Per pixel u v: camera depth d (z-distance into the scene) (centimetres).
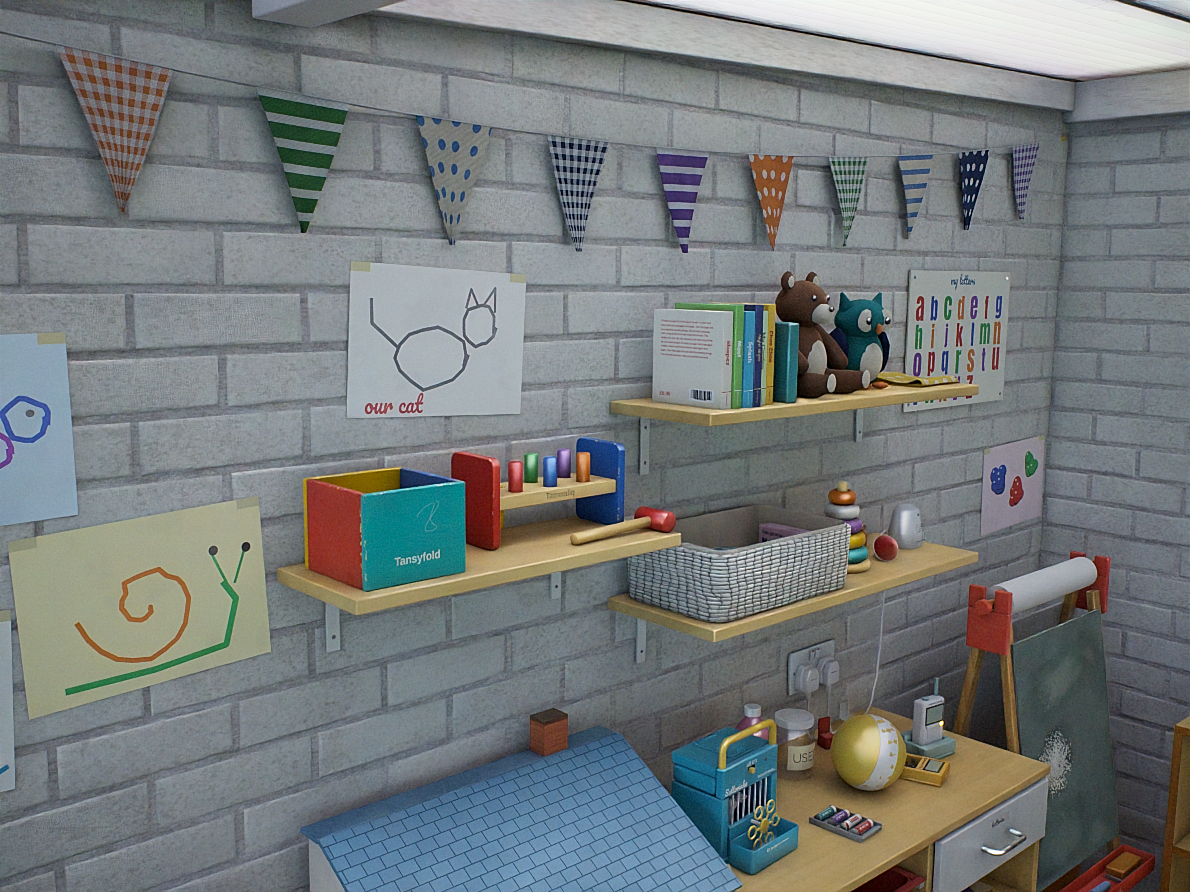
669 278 195.8
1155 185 271.5
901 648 259.6
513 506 163.7
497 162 169.0
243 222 143.7
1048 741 243.8
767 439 218.8
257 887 155.6
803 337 200.2
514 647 181.8
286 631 154.5
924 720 224.5
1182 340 270.2
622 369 190.8
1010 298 274.7
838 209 225.8
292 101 144.2
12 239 126.0
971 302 261.7
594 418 187.8
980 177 256.1
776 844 184.6
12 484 128.7
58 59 127.1
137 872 144.0
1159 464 276.5
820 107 218.0
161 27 134.4
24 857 134.4
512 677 182.6
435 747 173.8
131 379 136.6
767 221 207.1
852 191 224.1
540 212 175.4
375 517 140.2
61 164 128.6
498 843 161.5
